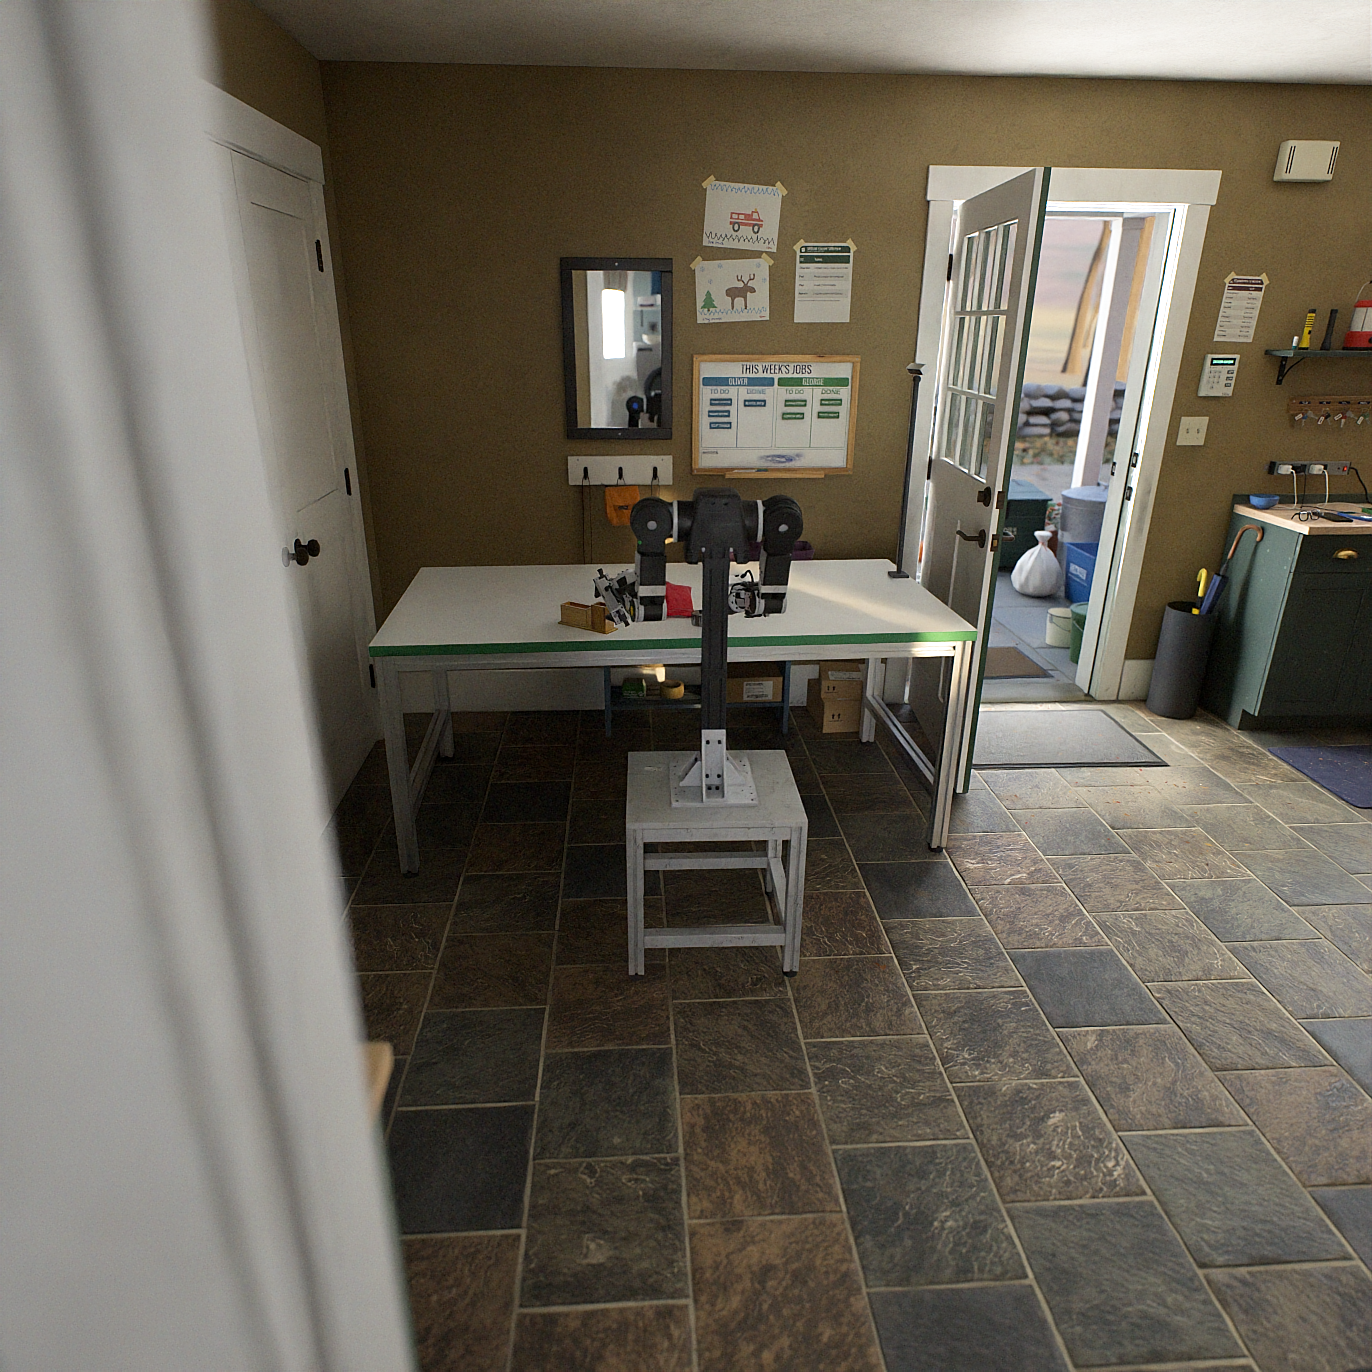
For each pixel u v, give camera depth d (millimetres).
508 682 4026
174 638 304
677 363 3604
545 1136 1953
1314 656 3738
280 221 2816
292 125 2905
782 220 3443
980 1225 1766
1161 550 4010
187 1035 322
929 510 3824
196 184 325
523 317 3509
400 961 2482
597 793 3372
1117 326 6175
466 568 3371
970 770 3325
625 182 3364
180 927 306
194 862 315
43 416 246
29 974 288
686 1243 1731
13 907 279
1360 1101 2056
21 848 272
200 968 318
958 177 3407
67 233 249
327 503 3184
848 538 3903
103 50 250
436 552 3815
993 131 3379
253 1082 361
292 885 373
